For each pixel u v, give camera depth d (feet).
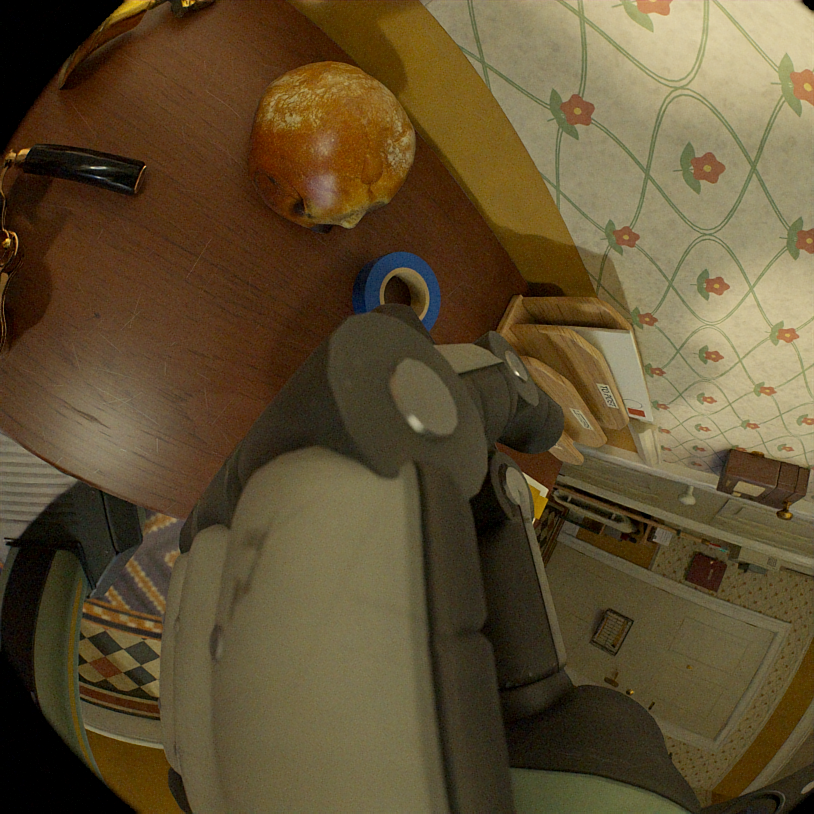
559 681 0.164
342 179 0.420
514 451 1.215
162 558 2.179
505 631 0.177
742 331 0.768
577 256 0.894
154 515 2.125
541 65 0.413
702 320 0.837
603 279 0.924
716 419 1.299
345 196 0.449
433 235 0.754
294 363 0.585
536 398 0.186
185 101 0.290
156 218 0.342
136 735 1.248
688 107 0.355
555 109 0.497
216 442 0.499
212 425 0.490
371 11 0.365
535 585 0.200
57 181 0.169
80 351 0.295
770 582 5.029
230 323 0.482
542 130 0.559
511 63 0.430
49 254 0.209
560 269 0.987
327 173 0.401
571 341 0.865
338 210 0.465
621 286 0.910
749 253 0.547
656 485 3.185
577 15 0.286
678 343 1.000
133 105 0.219
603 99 0.430
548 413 0.213
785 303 0.584
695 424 1.461
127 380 0.367
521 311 1.010
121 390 0.361
